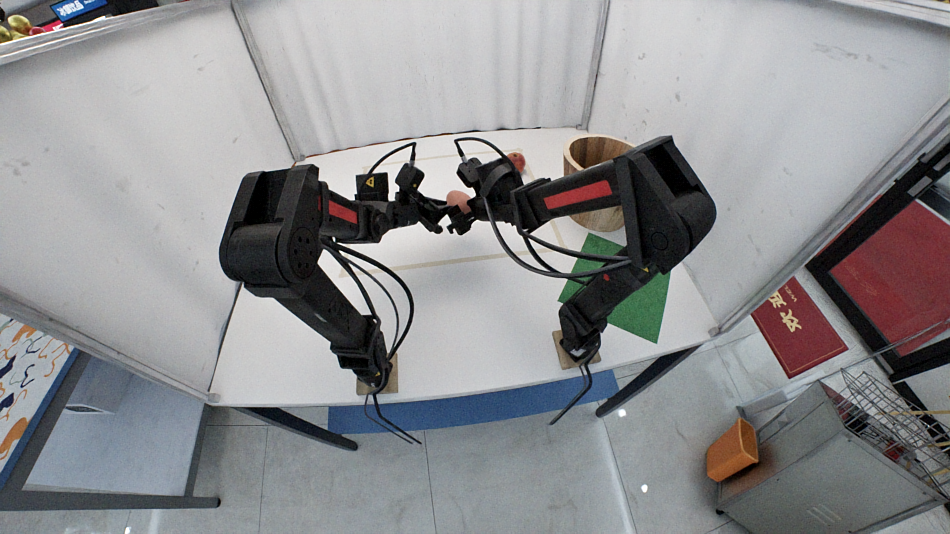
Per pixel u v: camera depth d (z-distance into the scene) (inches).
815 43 11.67
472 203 24.43
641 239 11.41
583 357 22.16
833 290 59.95
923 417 38.27
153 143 17.20
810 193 14.14
